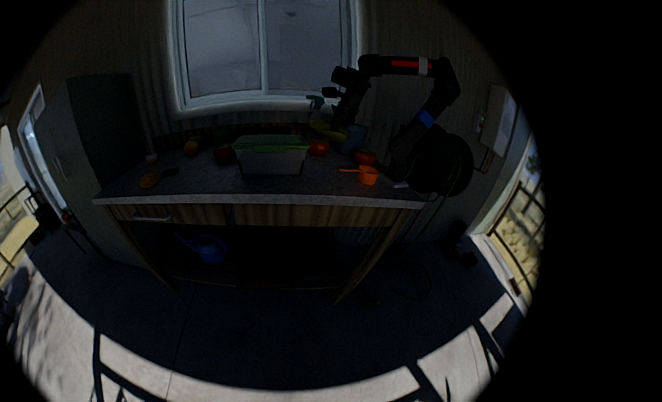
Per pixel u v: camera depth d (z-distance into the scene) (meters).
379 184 0.406
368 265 0.579
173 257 1.011
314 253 0.968
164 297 0.969
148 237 0.949
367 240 1.265
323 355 0.656
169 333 0.764
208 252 0.900
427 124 0.245
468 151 0.320
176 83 0.610
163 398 0.414
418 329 0.596
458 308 0.546
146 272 1.129
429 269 0.937
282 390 0.518
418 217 1.019
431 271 0.915
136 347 0.636
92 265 1.108
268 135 0.467
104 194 0.449
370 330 0.713
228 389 0.525
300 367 0.618
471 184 0.674
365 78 0.316
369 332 0.705
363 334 0.705
